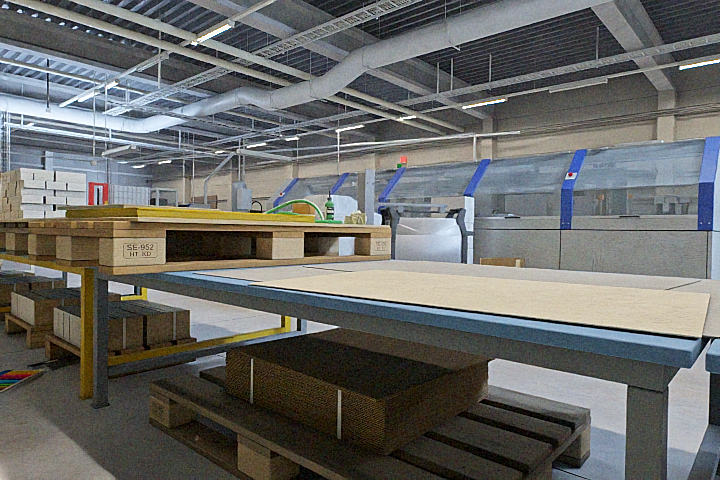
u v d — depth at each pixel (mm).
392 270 1478
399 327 826
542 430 1269
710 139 4003
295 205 2244
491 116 14744
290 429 1251
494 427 1284
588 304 807
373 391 1137
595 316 694
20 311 2834
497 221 4857
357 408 1162
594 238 4244
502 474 1033
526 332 645
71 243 1470
